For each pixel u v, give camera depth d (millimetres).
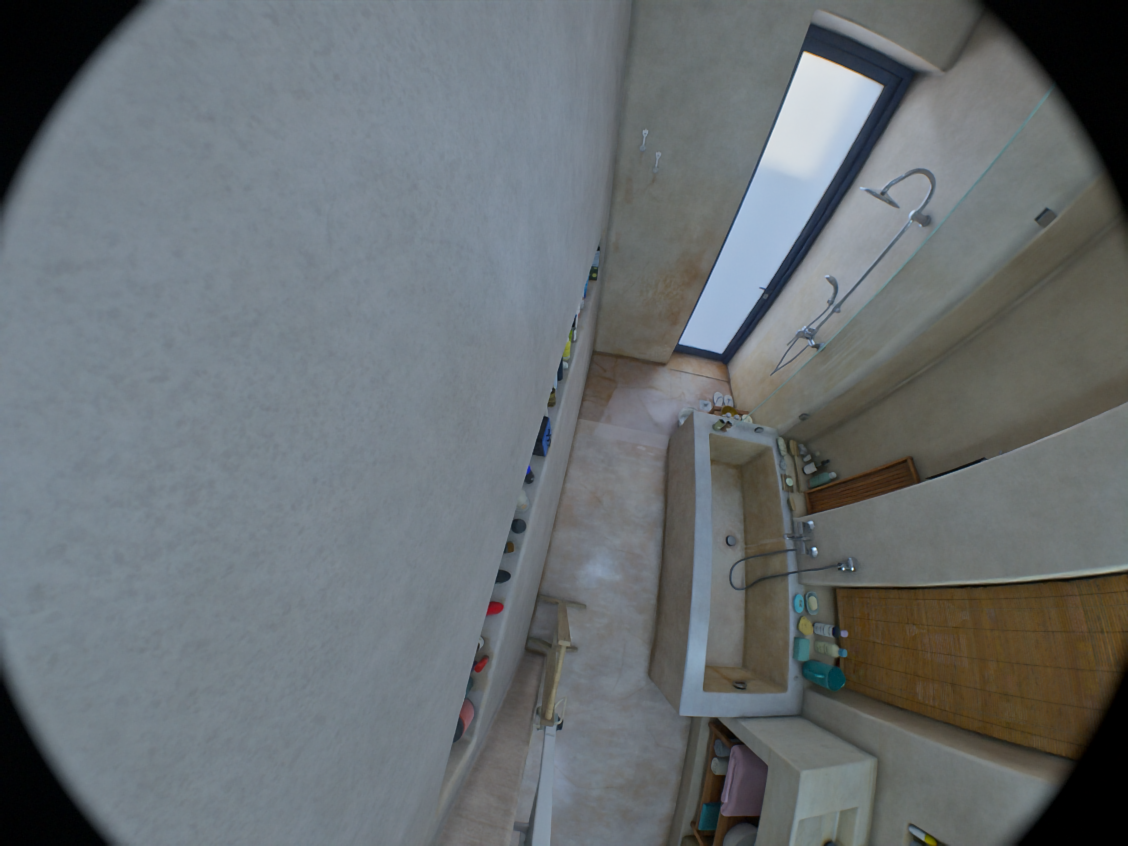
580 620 1416
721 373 2358
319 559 98
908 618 626
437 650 235
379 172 83
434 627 225
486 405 272
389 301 116
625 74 721
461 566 276
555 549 1621
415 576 185
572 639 1363
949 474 516
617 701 1189
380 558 143
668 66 660
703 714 834
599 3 227
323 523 100
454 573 260
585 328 1244
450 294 165
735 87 658
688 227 1297
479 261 189
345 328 95
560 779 973
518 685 908
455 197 137
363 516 126
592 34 252
